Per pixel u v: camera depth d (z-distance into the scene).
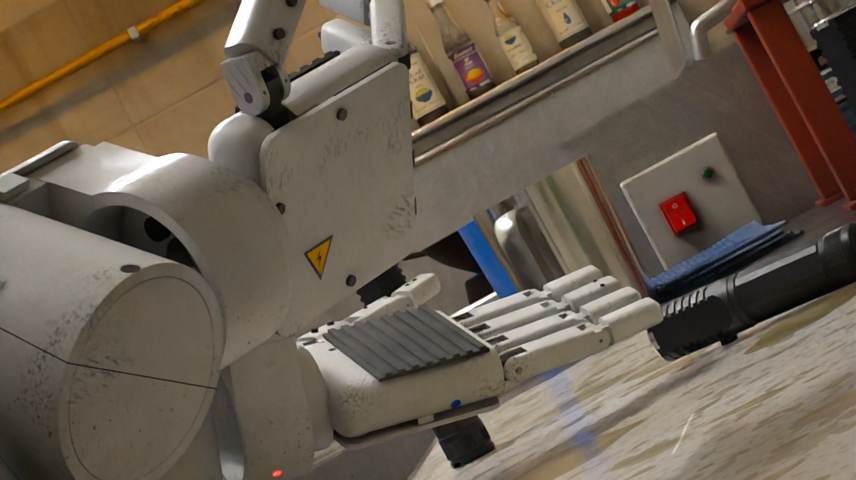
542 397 1.615
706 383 1.141
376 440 1.169
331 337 1.221
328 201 0.874
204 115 5.058
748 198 2.249
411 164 0.911
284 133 0.842
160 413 0.789
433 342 1.197
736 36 2.134
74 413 0.754
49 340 0.750
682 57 2.338
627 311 1.216
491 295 4.195
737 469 0.811
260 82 0.843
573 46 4.873
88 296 0.753
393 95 0.890
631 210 2.295
